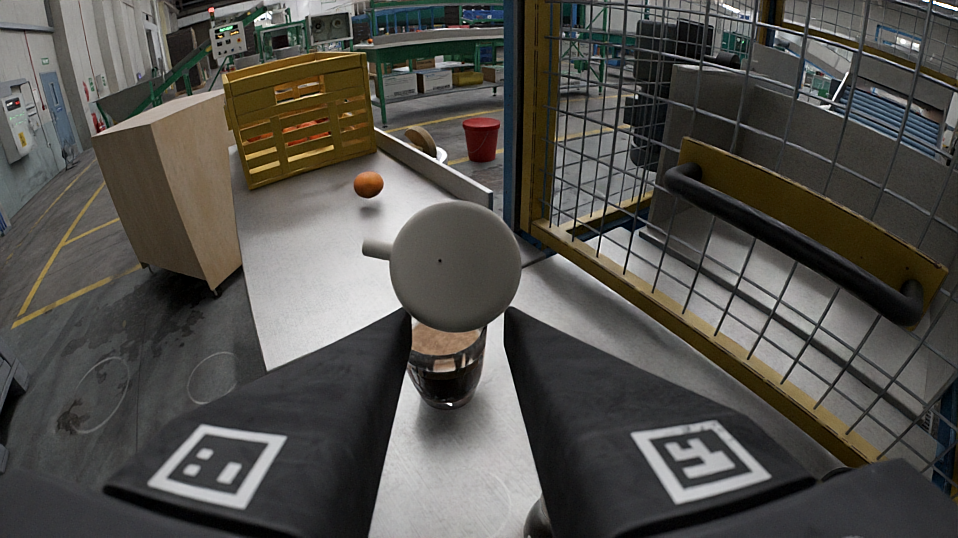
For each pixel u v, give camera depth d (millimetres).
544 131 505
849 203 556
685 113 541
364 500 67
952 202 359
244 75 1054
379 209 712
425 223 123
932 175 383
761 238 241
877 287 171
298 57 1128
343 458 59
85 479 833
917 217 431
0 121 2825
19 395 1040
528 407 101
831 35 671
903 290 173
